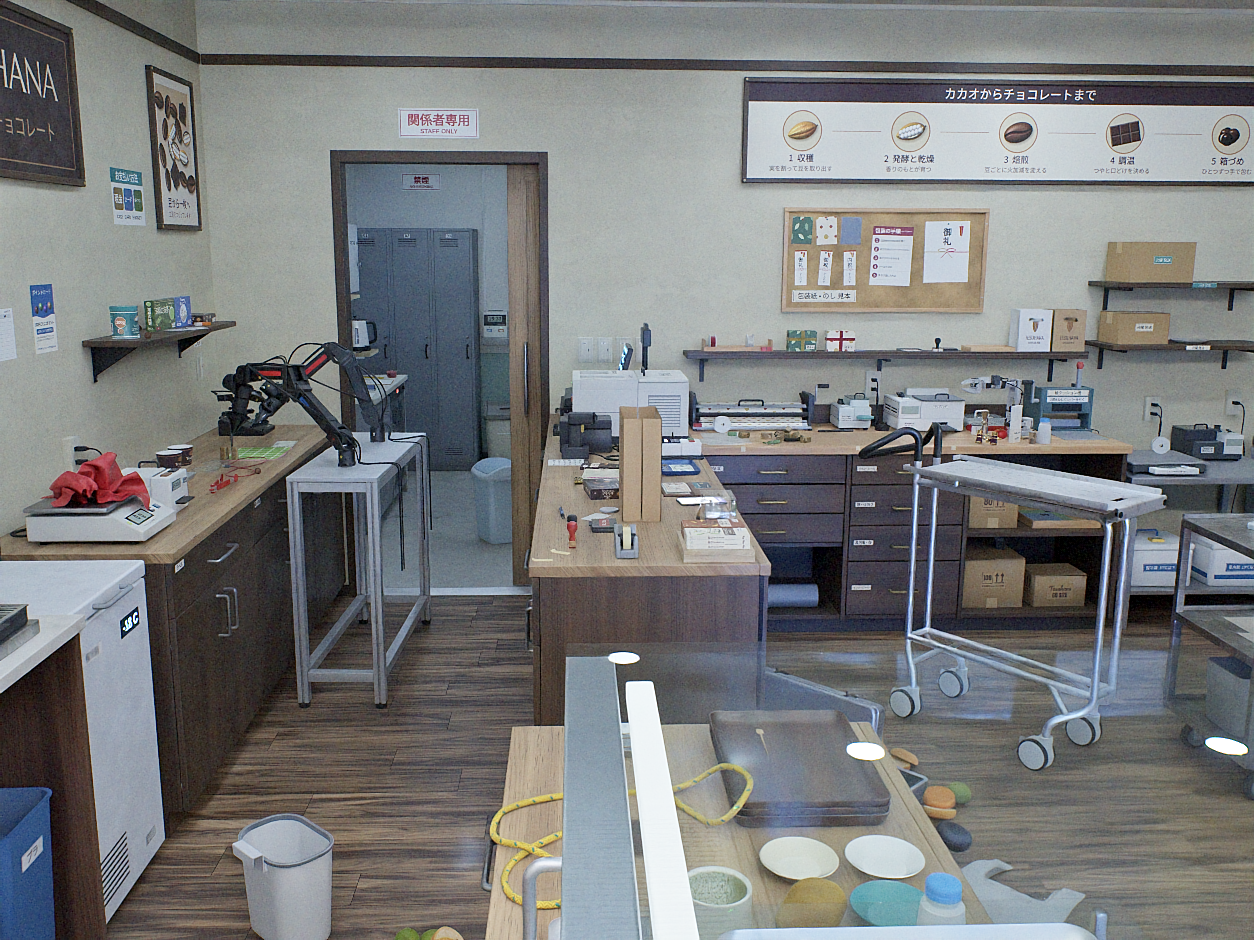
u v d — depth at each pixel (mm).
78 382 3712
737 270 5181
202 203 4959
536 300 5316
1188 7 5014
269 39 4905
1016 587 4984
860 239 5164
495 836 1481
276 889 2615
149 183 4340
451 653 4654
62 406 3596
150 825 3022
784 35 4991
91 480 3154
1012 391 4918
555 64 4959
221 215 5039
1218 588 4993
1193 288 5285
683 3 4935
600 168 5068
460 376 8255
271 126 4975
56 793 2433
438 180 8445
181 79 4630
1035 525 4913
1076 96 5079
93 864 2468
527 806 1576
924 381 5317
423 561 4952
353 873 3023
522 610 5205
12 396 3276
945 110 5068
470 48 4947
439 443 8344
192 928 2777
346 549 5358
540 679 2838
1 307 3215
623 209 5107
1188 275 5007
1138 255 4976
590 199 5092
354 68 4943
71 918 2490
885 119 5064
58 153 3542
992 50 5040
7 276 3249
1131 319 5045
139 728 2948
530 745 1768
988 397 5345
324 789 3488
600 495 3476
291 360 5176
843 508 4778
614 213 5109
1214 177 5175
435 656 4619
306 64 4916
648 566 2769
